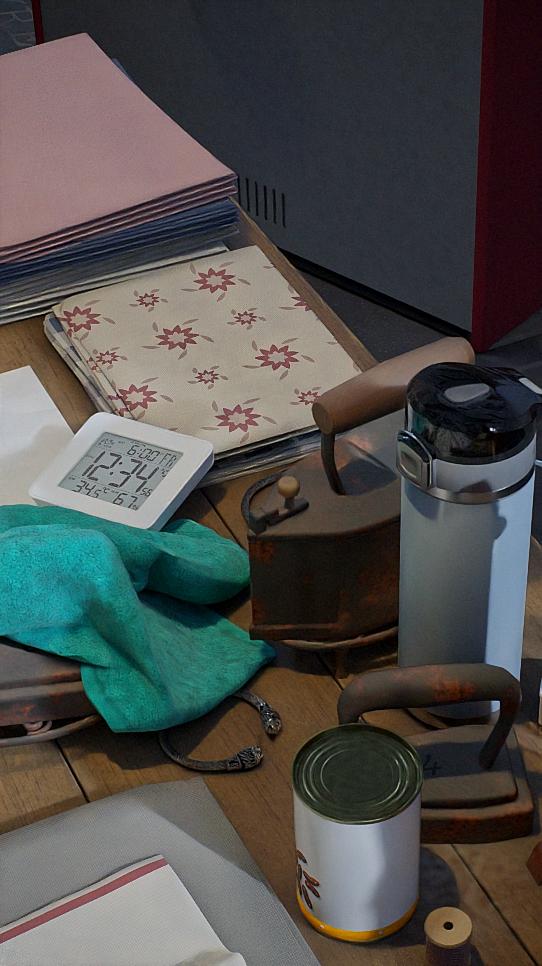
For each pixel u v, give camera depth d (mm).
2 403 1611
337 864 1146
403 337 2972
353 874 1149
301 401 1552
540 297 2995
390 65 2761
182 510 1503
